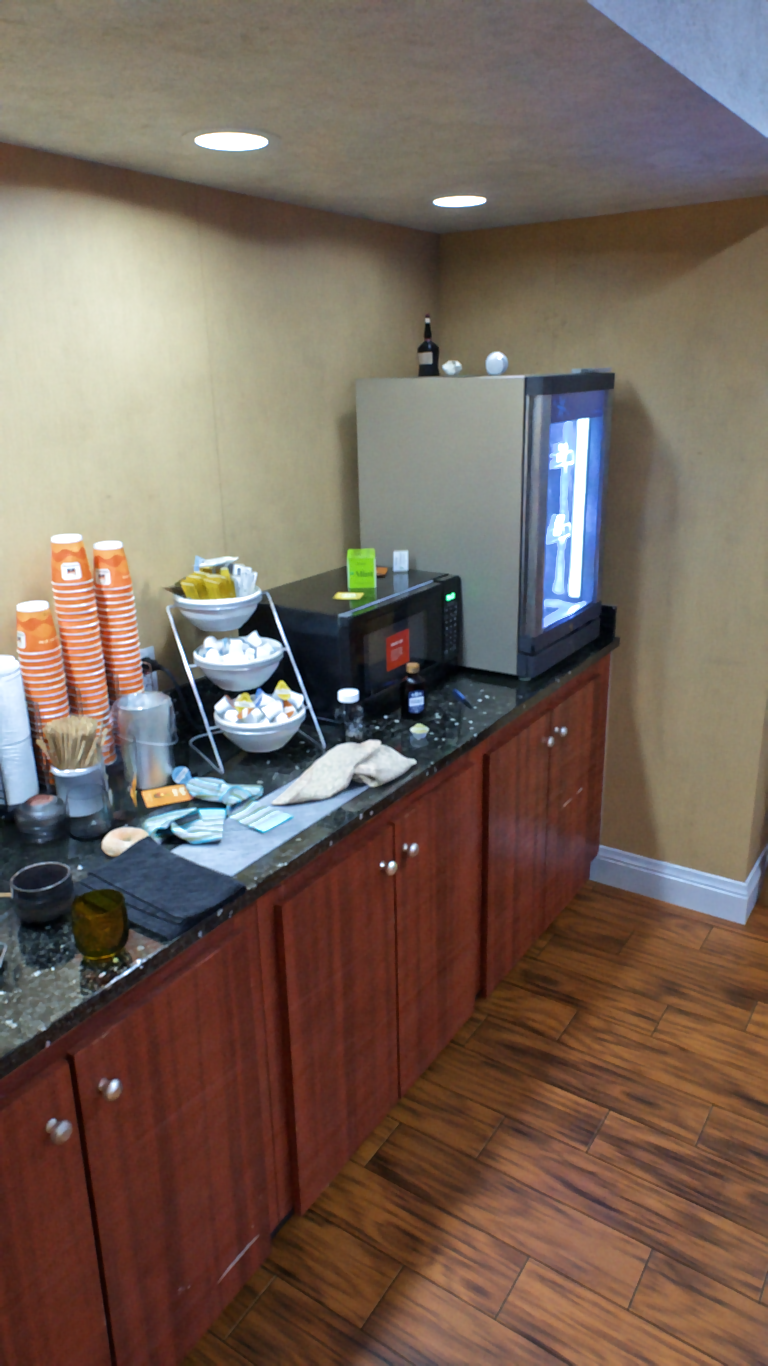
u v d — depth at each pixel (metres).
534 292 2.803
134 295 1.987
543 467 2.357
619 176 2.102
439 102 1.478
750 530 2.658
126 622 1.970
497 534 2.462
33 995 1.315
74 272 1.858
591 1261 1.898
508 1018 2.586
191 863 1.620
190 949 1.507
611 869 3.208
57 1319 1.373
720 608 2.766
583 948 2.887
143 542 2.113
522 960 2.834
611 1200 2.031
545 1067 2.407
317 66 1.294
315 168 1.937
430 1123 2.238
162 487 2.134
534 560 2.427
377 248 2.664
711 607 2.779
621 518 2.852
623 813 3.138
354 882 1.862
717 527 2.704
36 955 1.404
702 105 1.546
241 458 2.335
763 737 2.833
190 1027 1.510
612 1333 1.764
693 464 2.691
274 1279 1.876
